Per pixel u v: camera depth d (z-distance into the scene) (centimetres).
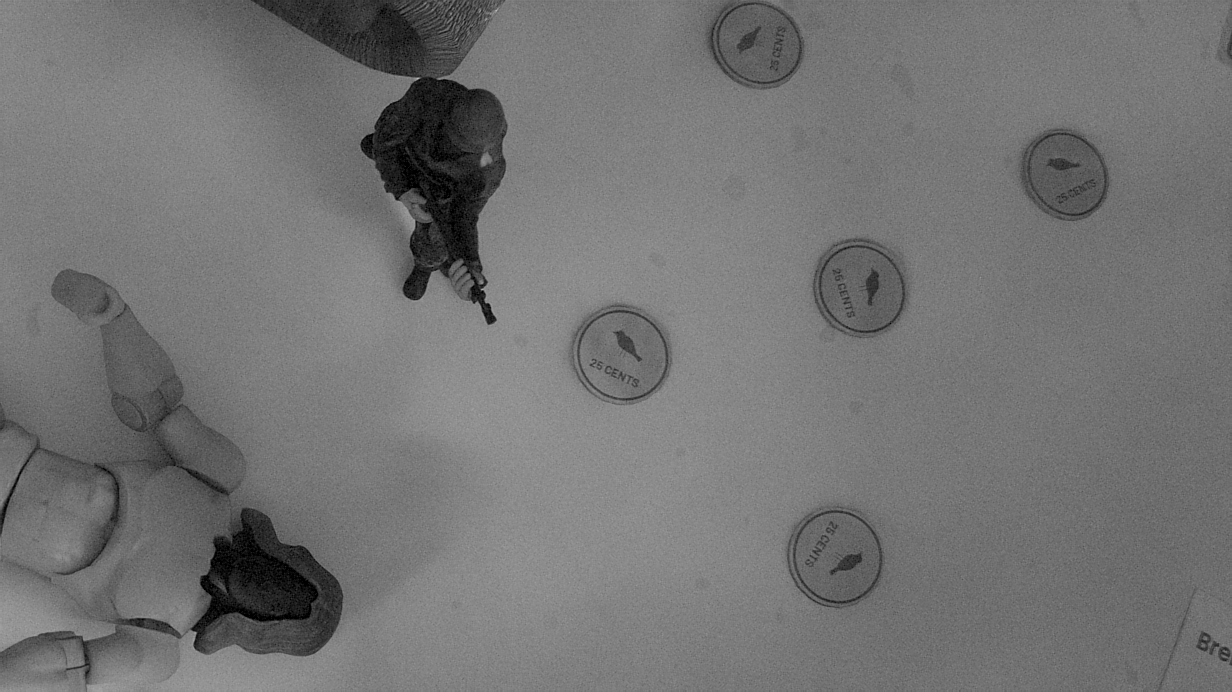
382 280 43.9
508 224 43.9
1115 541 41.0
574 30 44.9
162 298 44.2
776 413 42.4
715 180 43.8
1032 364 42.1
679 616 41.5
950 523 41.4
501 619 41.8
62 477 41.4
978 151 43.4
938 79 43.9
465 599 42.0
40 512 41.1
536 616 41.8
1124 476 41.3
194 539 40.7
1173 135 43.1
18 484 41.3
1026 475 41.5
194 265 44.3
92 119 45.4
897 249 43.0
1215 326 41.9
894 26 44.3
